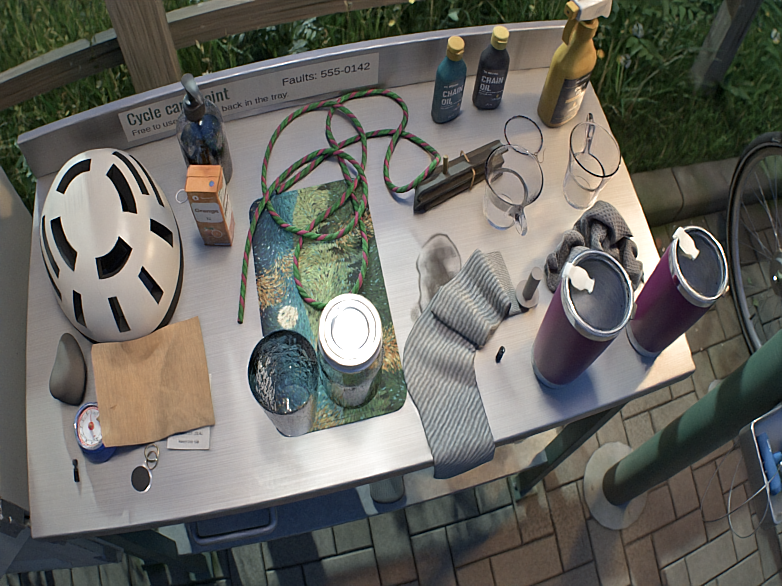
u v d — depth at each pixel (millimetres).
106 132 839
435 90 883
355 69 897
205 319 788
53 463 695
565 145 931
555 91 879
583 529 1543
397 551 1504
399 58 901
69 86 1725
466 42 906
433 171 850
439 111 905
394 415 756
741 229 1954
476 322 776
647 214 1849
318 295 808
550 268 840
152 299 728
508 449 1333
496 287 796
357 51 868
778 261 1465
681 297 663
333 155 896
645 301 745
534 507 1563
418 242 849
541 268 845
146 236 725
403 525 1531
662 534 1540
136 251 712
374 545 1509
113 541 895
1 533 700
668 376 794
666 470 1248
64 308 722
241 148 893
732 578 1484
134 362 747
